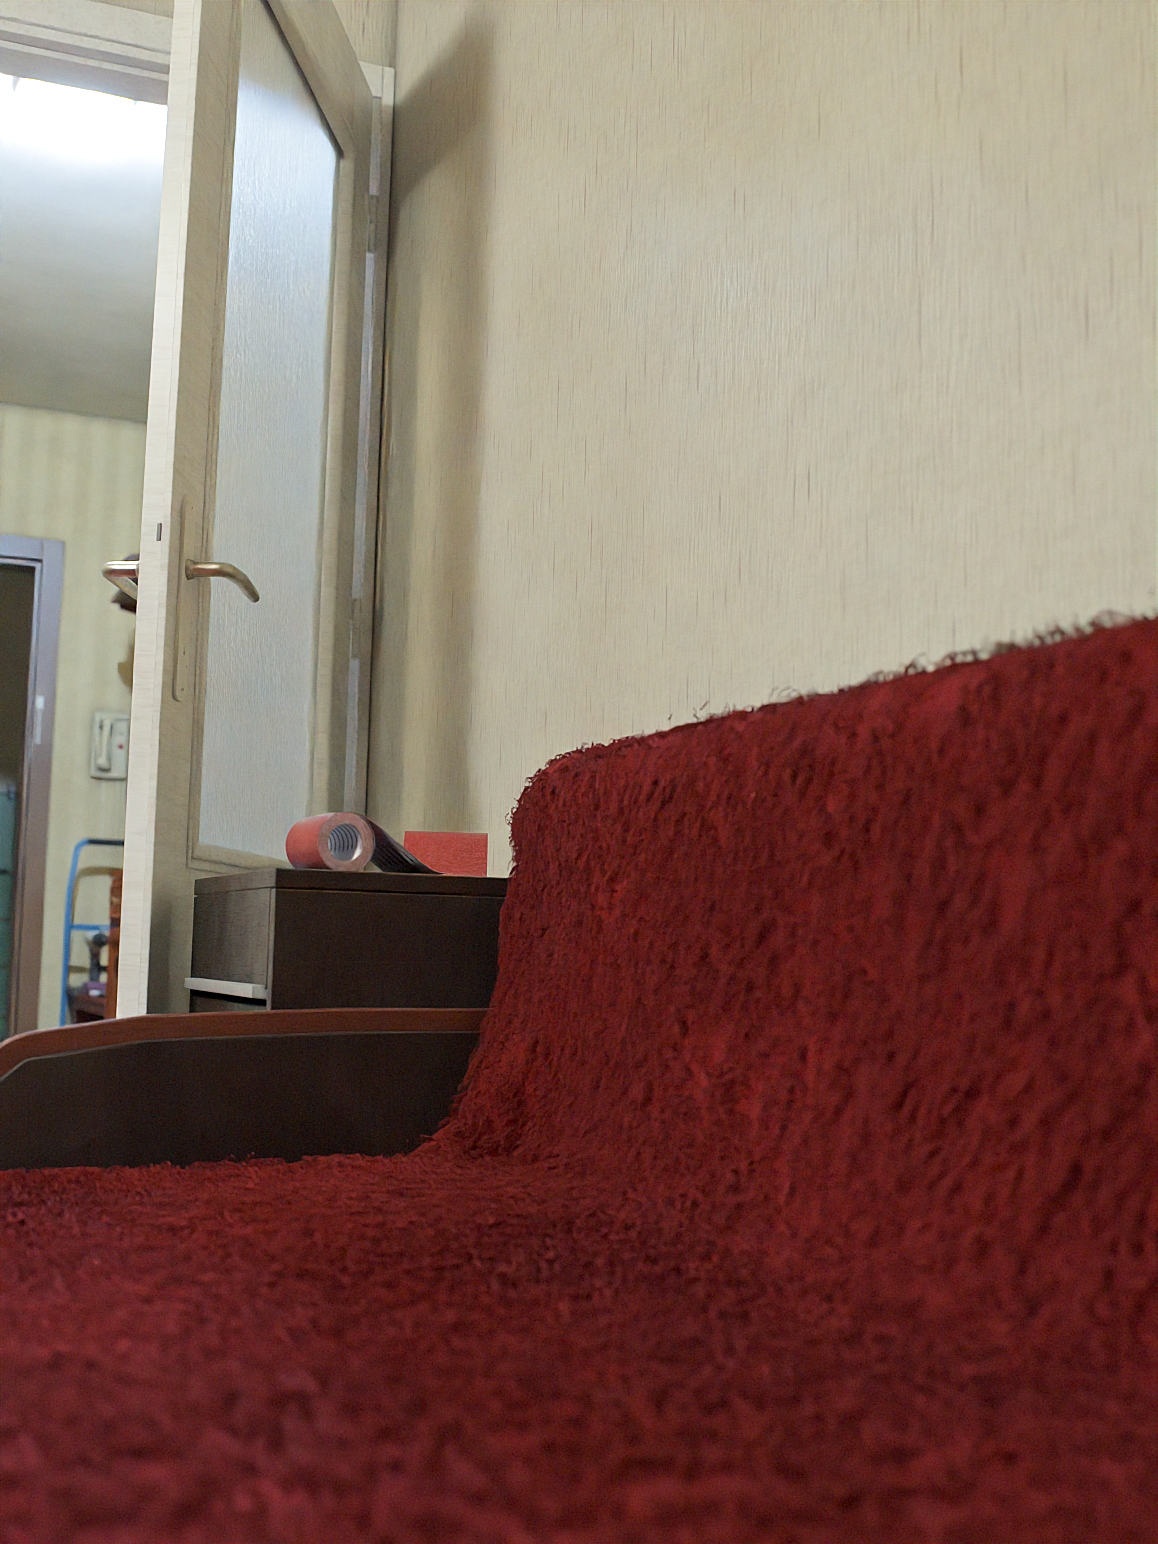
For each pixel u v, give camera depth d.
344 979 1.576
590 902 1.410
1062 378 1.215
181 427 1.875
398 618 2.611
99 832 6.341
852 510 1.460
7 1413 0.677
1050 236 1.237
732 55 1.717
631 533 1.864
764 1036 1.140
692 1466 0.632
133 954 1.815
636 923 1.330
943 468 1.342
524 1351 0.805
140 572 1.861
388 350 2.756
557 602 2.042
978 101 1.327
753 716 1.260
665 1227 1.141
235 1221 1.169
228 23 2.010
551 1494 0.604
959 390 1.329
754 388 1.632
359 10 2.825
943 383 1.349
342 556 2.636
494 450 2.274
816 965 1.085
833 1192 1.019
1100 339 1.180
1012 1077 0.891
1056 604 1.207
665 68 1.861
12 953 6.248
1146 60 1.151
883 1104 0.985
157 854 1.818
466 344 2.407
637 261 1.896
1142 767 0.843
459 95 2.513
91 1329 0.823
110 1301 0.889
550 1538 0.562
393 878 1.604
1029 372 1.250
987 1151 0.898
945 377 1.347
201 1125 1.477
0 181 4.456
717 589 1.674
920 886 0.992
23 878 6.216
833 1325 0.874
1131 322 1.152
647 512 1.831
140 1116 1.457
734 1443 0.679
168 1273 0.969
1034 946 0.894
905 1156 0.967
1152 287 1.135
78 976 6.263
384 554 2.700
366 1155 1.533
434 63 2.638
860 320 1.467
